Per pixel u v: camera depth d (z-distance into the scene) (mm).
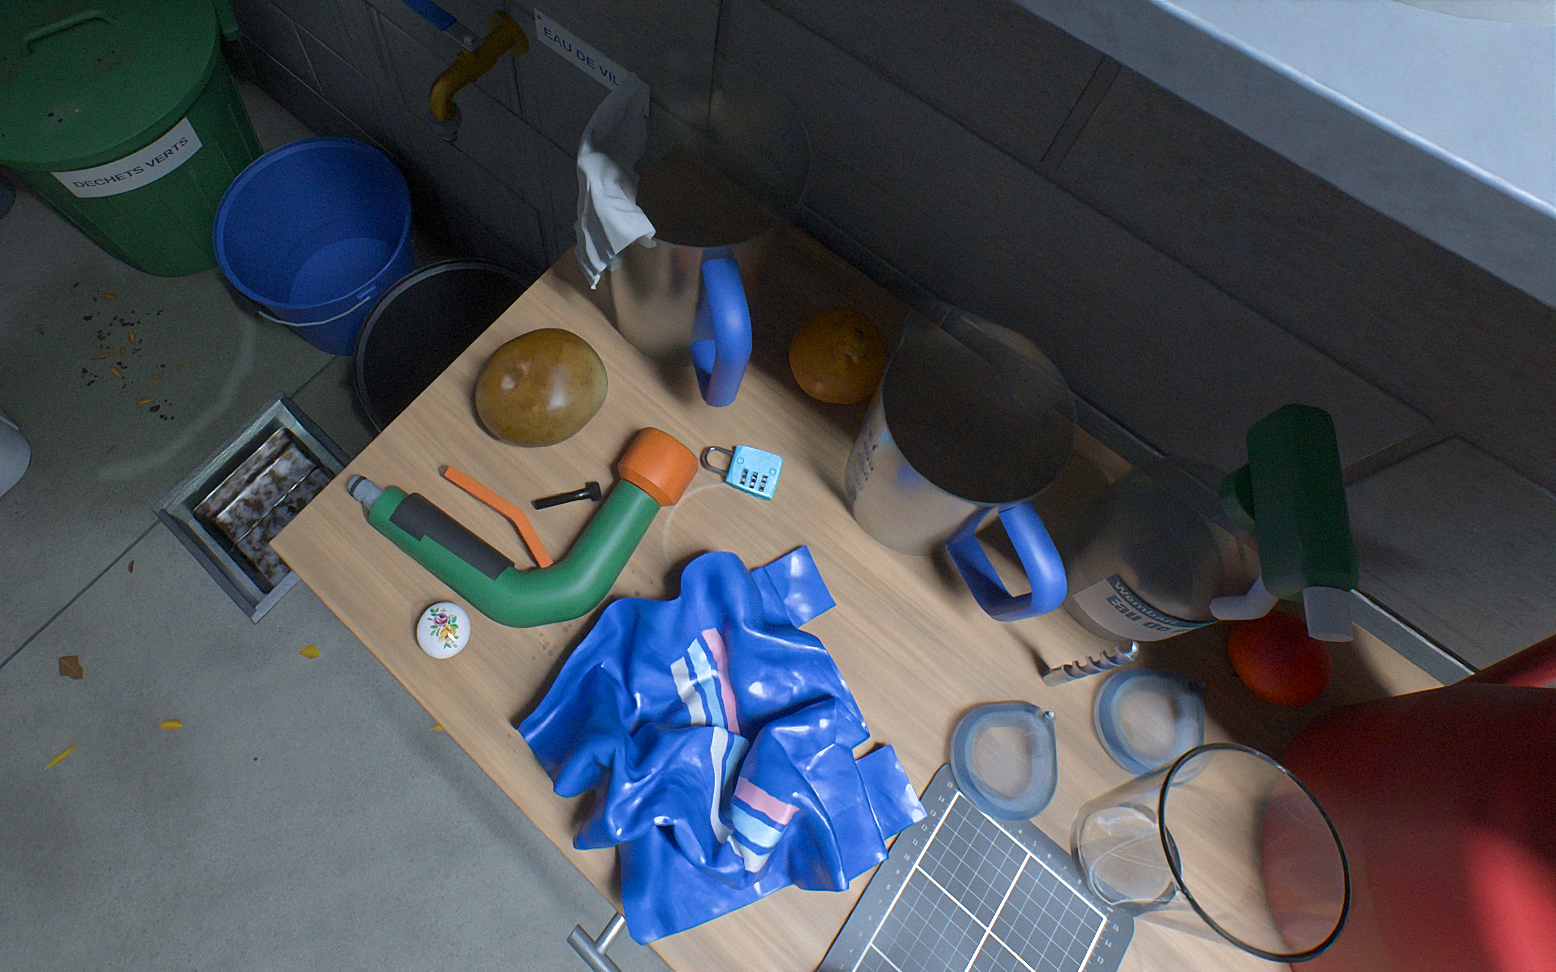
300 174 1574
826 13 666
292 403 1599
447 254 1738
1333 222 508
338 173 1590
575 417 699
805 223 869
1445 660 680
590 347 727
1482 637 641
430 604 690
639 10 820
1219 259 576
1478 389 517
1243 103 239
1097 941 592
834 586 696
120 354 1642
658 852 587
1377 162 225
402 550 708
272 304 1394
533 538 684
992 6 566
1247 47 229
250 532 1591
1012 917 598
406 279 1421
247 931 1255
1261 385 622
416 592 694
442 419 756
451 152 1389
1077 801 631
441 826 1310
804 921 600
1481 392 517
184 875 1284
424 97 1313
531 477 734
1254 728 651
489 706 658
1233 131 512
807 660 636
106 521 1507
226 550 1522
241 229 1522
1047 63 566
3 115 1343
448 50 1151
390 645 677
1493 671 582
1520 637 618
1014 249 698
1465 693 545
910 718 654
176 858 1293
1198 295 607
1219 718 654
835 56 690
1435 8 233
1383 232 492
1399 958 500
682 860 605
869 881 610
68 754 1351
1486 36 230
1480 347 499
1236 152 519
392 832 1307
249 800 1325
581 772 586
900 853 614
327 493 728
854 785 606
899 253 801
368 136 1621
